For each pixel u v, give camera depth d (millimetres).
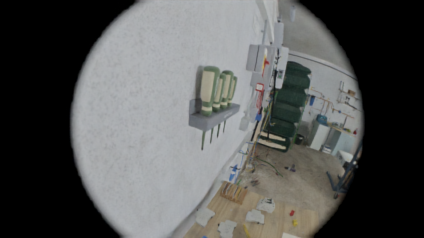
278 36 1121
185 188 375
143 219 219
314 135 2955
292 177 1903
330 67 2538
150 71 163
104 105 116
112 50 101
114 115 133
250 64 556
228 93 346
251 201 589
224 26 293
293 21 1344
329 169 2135
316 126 2970
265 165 2148
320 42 1690
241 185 1675
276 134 2678
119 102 135
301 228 411
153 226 258
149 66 158
